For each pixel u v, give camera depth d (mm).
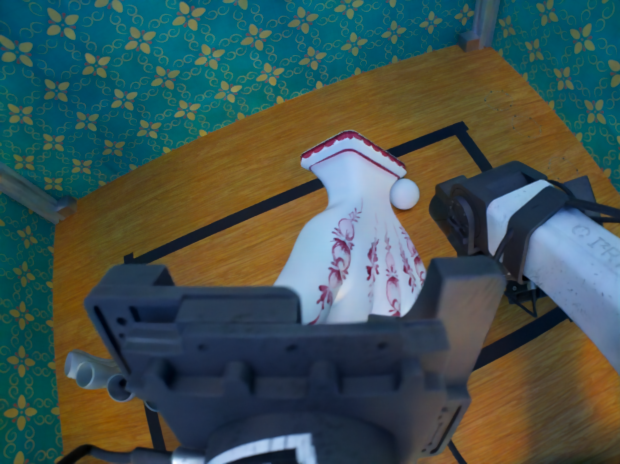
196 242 630
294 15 564
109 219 701
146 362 76
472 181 280
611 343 152
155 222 669
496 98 643
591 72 463
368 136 657
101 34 459
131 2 436
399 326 72
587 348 422
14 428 436
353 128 672
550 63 550
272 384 77
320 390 72
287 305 80
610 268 157
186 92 631
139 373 78
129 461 87
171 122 679
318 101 721
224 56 592
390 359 75
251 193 652
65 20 413
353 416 78
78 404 534
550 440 383
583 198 301
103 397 533
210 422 81
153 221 671
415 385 72
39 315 588
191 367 77
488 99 645
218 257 608
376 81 717
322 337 71
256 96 702
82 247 686
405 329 79
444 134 627
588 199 297
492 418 417
